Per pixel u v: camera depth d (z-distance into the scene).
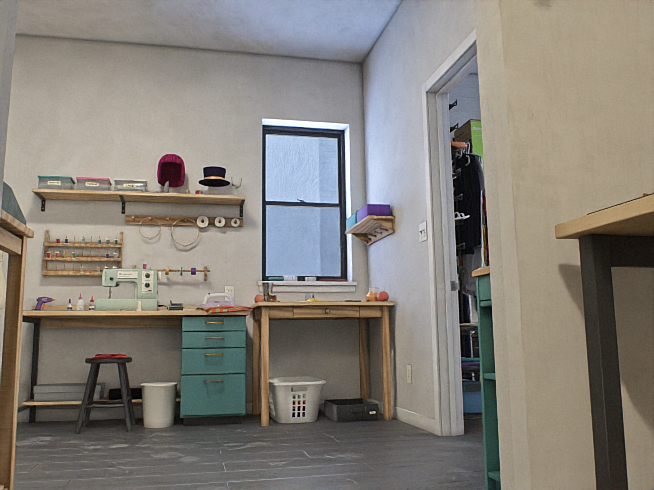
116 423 4.038
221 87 4.836
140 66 4.712
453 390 3.402
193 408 3.858
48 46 4.572
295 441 3.277
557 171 1.268
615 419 1.064
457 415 3.397
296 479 2.398
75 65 4.597
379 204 4.264
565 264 1.237
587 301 1.117
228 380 3.935
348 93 5.081
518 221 1.228
